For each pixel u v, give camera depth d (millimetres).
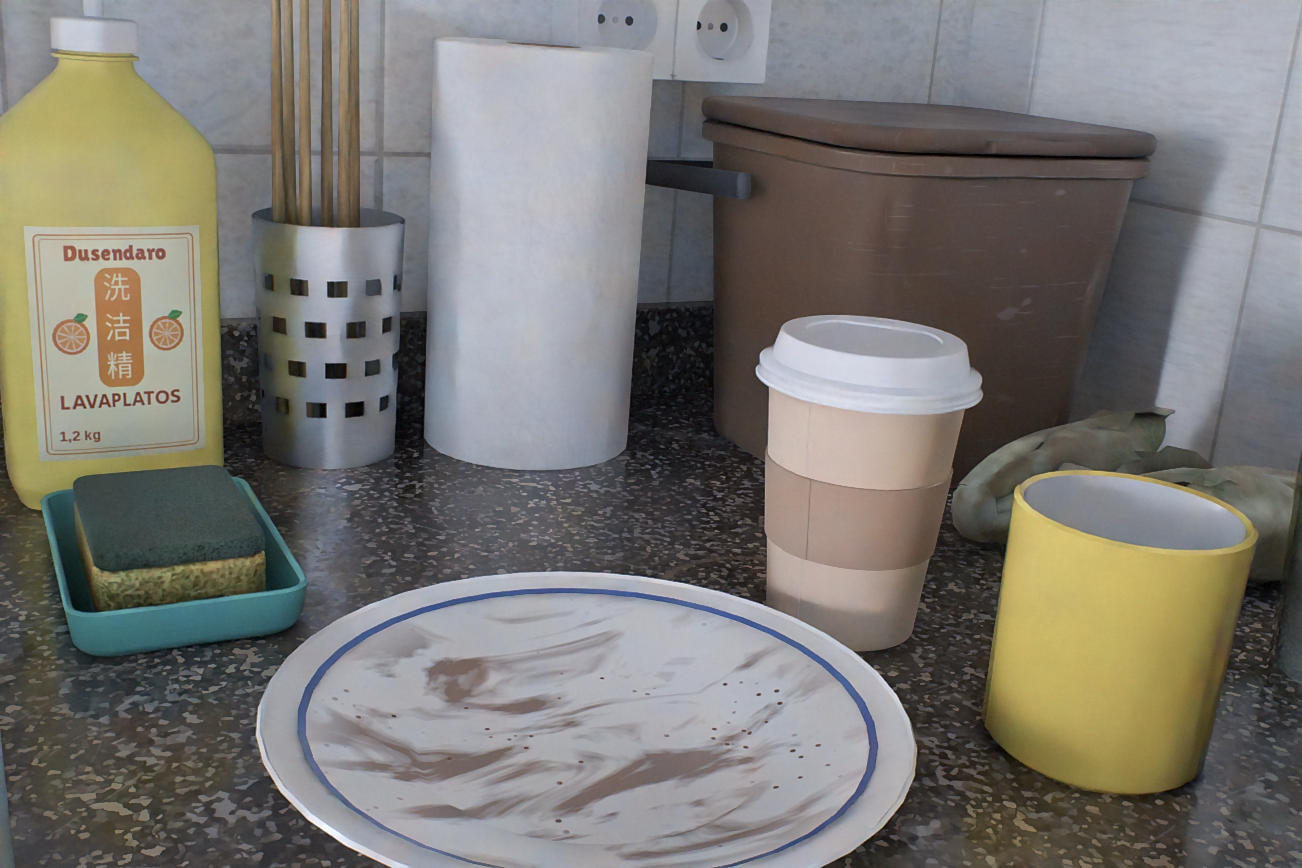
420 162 816
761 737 477
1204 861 436
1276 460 772
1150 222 840
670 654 528
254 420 796
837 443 530
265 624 532
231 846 408
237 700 490
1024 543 470
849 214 689
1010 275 731
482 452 751
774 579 574
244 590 546
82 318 620
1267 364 773
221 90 752
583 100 696
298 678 468
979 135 680
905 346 544
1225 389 800
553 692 502
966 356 542
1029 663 472
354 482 714
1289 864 438
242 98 759
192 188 628
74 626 502
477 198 712
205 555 534
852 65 933
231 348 777
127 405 640
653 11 815
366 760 436
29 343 617
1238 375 791
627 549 652
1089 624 453
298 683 465
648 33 823
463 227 721
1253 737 517
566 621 541
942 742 497
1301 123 742
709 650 528
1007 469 677
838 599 553
